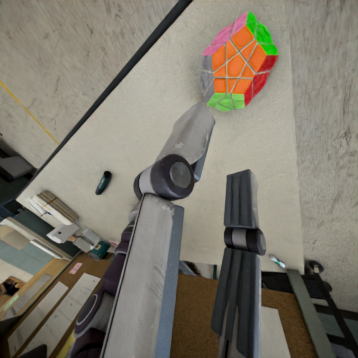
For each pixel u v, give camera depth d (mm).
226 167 248
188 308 419
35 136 1760
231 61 114
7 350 629
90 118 282
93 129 297
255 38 104
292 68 680
